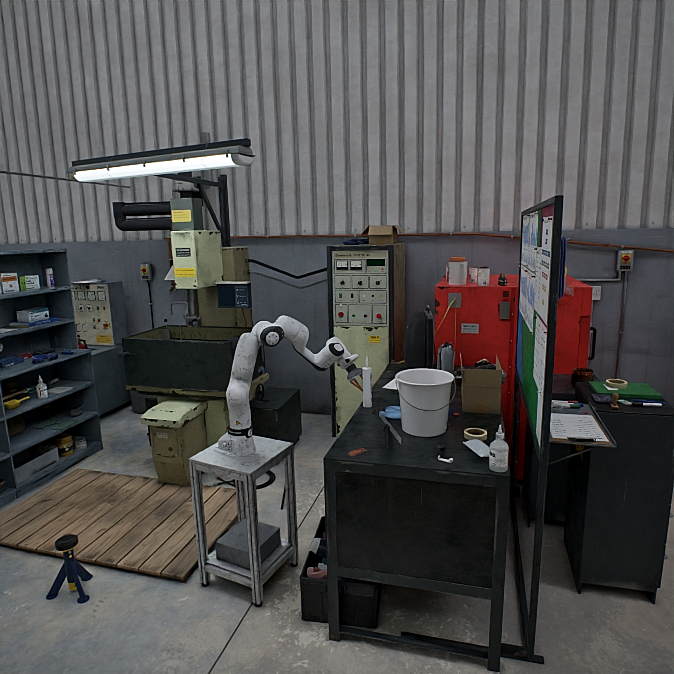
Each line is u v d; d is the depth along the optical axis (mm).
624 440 2348
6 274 3762
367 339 4227
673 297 4179
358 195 4756
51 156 5599
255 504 2428
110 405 5319
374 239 4154
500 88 4289
